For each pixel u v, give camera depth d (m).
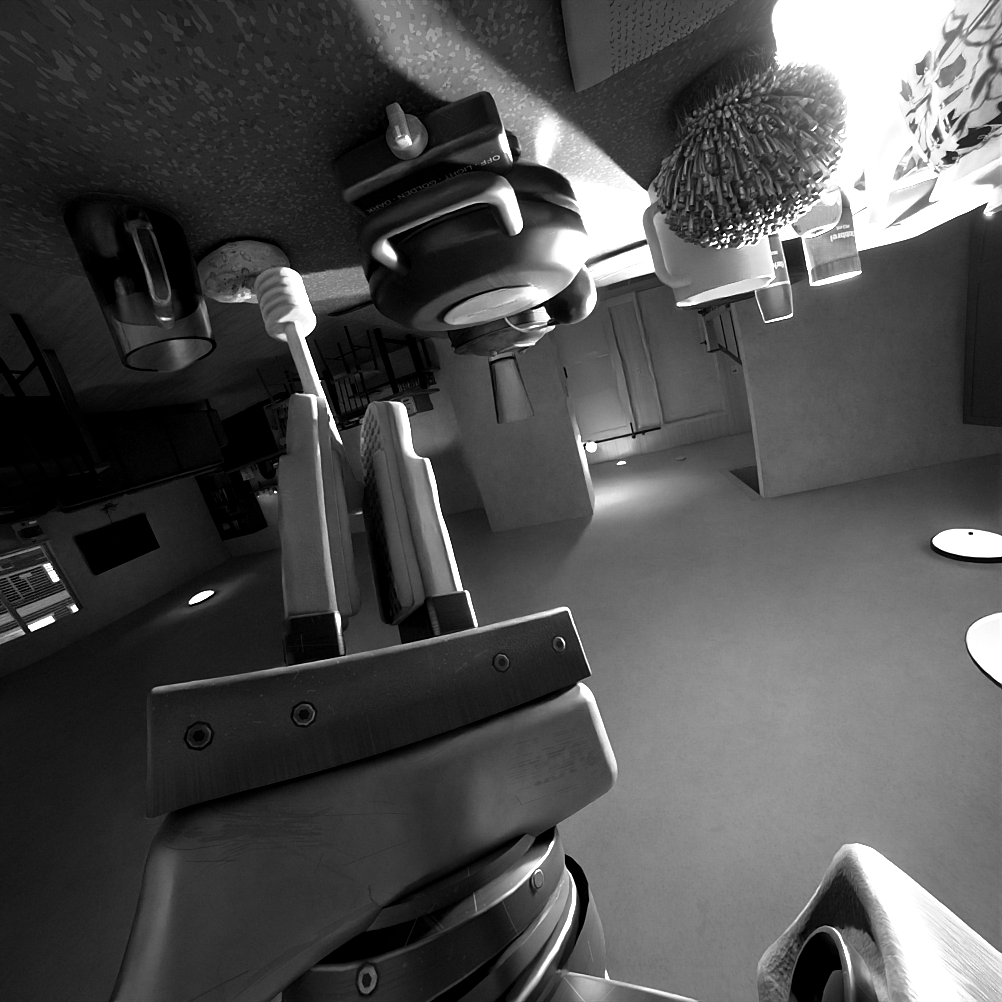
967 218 2.030
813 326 2.482
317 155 0.223
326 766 0.059
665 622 1.904
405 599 0.094
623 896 0.813
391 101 0.197
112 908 1.070
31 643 3.916
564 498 3.843
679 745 1.214
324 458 0.101
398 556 0.098
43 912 1.139
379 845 0.056
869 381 2.482
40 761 1.946
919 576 1.525
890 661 1.191
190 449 3.614
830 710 1.116
